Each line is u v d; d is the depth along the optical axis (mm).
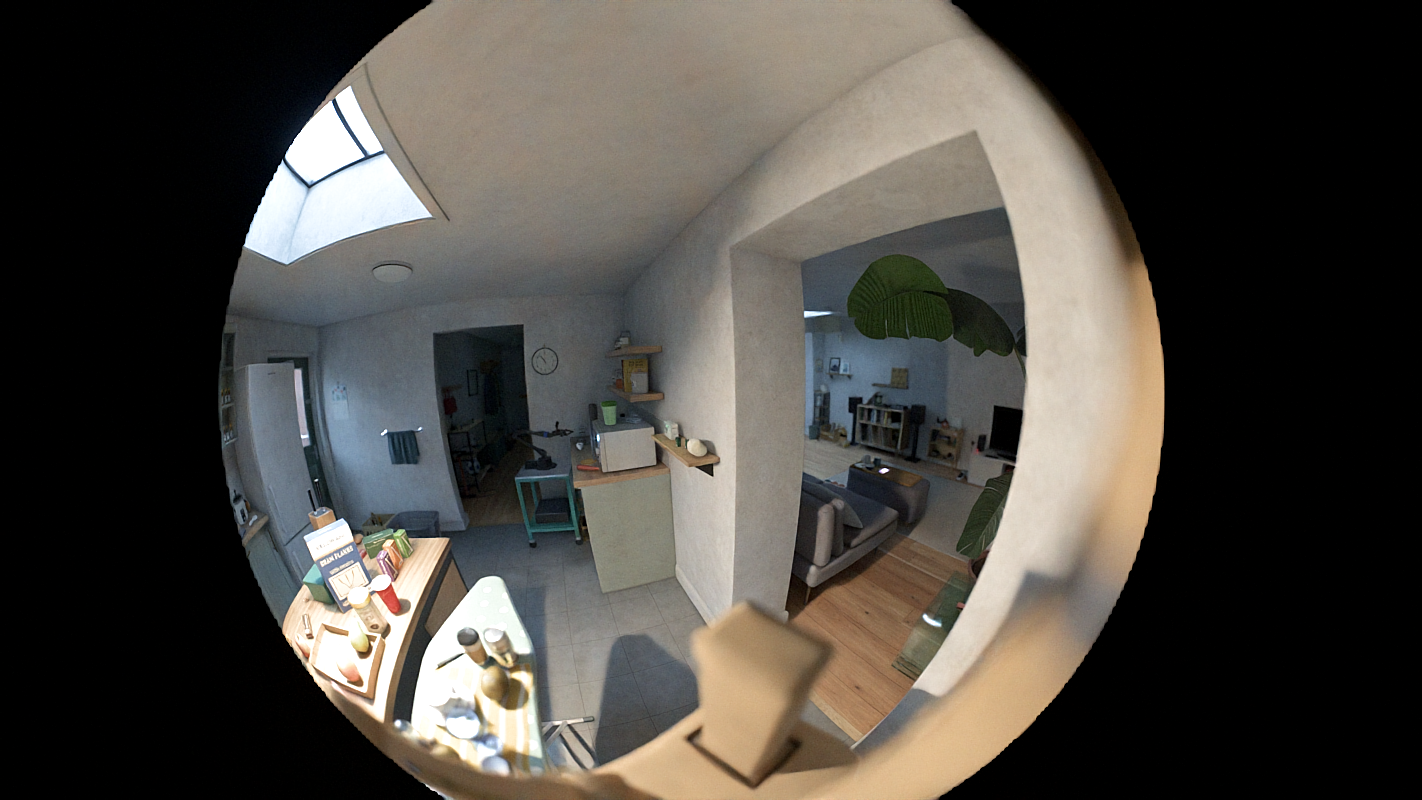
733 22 263
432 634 514
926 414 3723
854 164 494
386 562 558
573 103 483
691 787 155
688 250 1371
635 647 1309
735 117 592
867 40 230
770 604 1357
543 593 1689
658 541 1908
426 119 328
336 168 397
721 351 1173
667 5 216
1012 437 2264
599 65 370
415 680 306
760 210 840
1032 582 206
